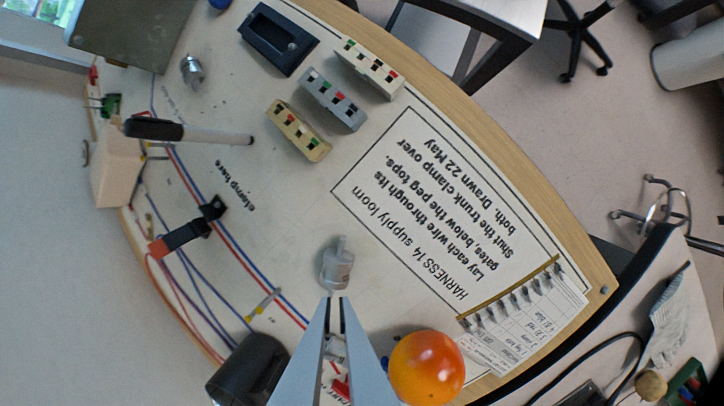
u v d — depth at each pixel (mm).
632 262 139
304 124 188
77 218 267
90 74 388
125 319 228
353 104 173
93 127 383
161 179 275
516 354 146
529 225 153
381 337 188
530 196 154
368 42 193
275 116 192
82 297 192
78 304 180
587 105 716
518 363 144
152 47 237
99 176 233
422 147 181
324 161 204
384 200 189
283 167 215
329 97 178
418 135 182
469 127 170
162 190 275
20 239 149
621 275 144
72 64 384
